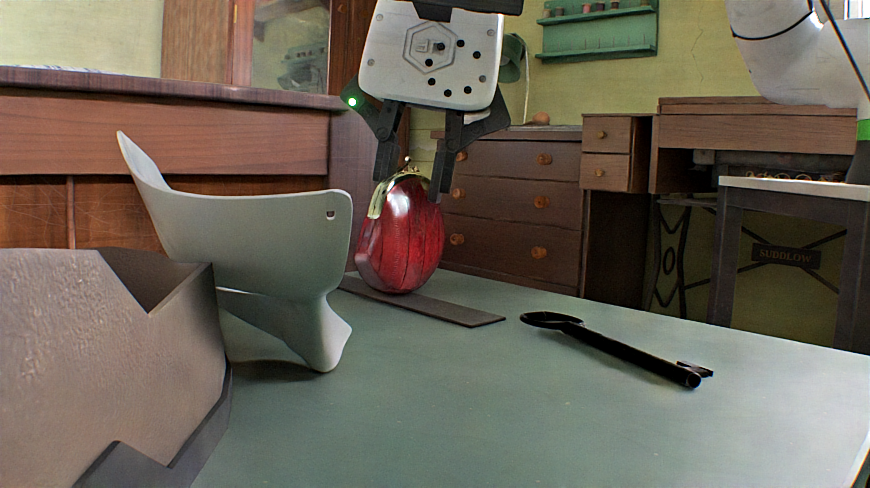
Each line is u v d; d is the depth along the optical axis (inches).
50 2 82.99
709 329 15.93
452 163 18.37
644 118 58.55
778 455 8.59
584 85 82.04
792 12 31.85
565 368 12.61
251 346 13.18
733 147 50.46
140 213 21.12
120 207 20.59
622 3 76.68
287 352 12.92
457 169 77.51
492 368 12.50
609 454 8.74
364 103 18.70
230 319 15.22
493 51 17.35
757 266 62.30
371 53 17.71
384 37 17.62
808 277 62.85
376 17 17.73
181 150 21.61
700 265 71.77
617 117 57.96
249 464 8.03
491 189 73.76
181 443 7.25
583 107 82.35
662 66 73.94
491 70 17.38
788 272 64.39
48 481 4.11
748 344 14.53
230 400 9.78
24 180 18.25
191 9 86.68
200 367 7.95
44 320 4.15
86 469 4.77
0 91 17.16
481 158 74.65
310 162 25.59
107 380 5.22
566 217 66.49
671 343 14.57
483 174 74.54
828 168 48.23
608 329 15.76
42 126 18.17
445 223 79.39
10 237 18.10
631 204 72.06
